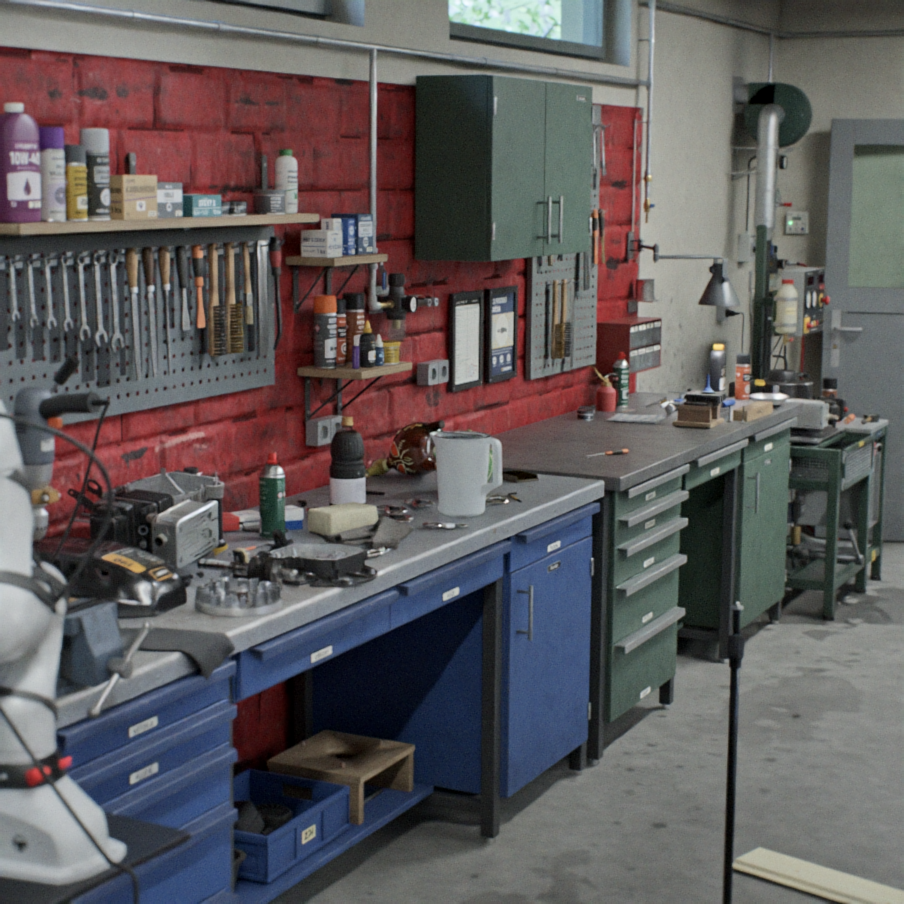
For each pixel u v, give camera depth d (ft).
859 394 28.836
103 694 9.882
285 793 15.387
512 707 15.880
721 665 21.769
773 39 28.161
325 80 16.558
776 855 15.546
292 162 15.363
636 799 17.108
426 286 18.745
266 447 16.077
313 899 14.702
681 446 19.513
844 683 21.037
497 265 20.212
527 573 15.953
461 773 16.116
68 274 13.267
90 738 10.405
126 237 13.864
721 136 26.895
